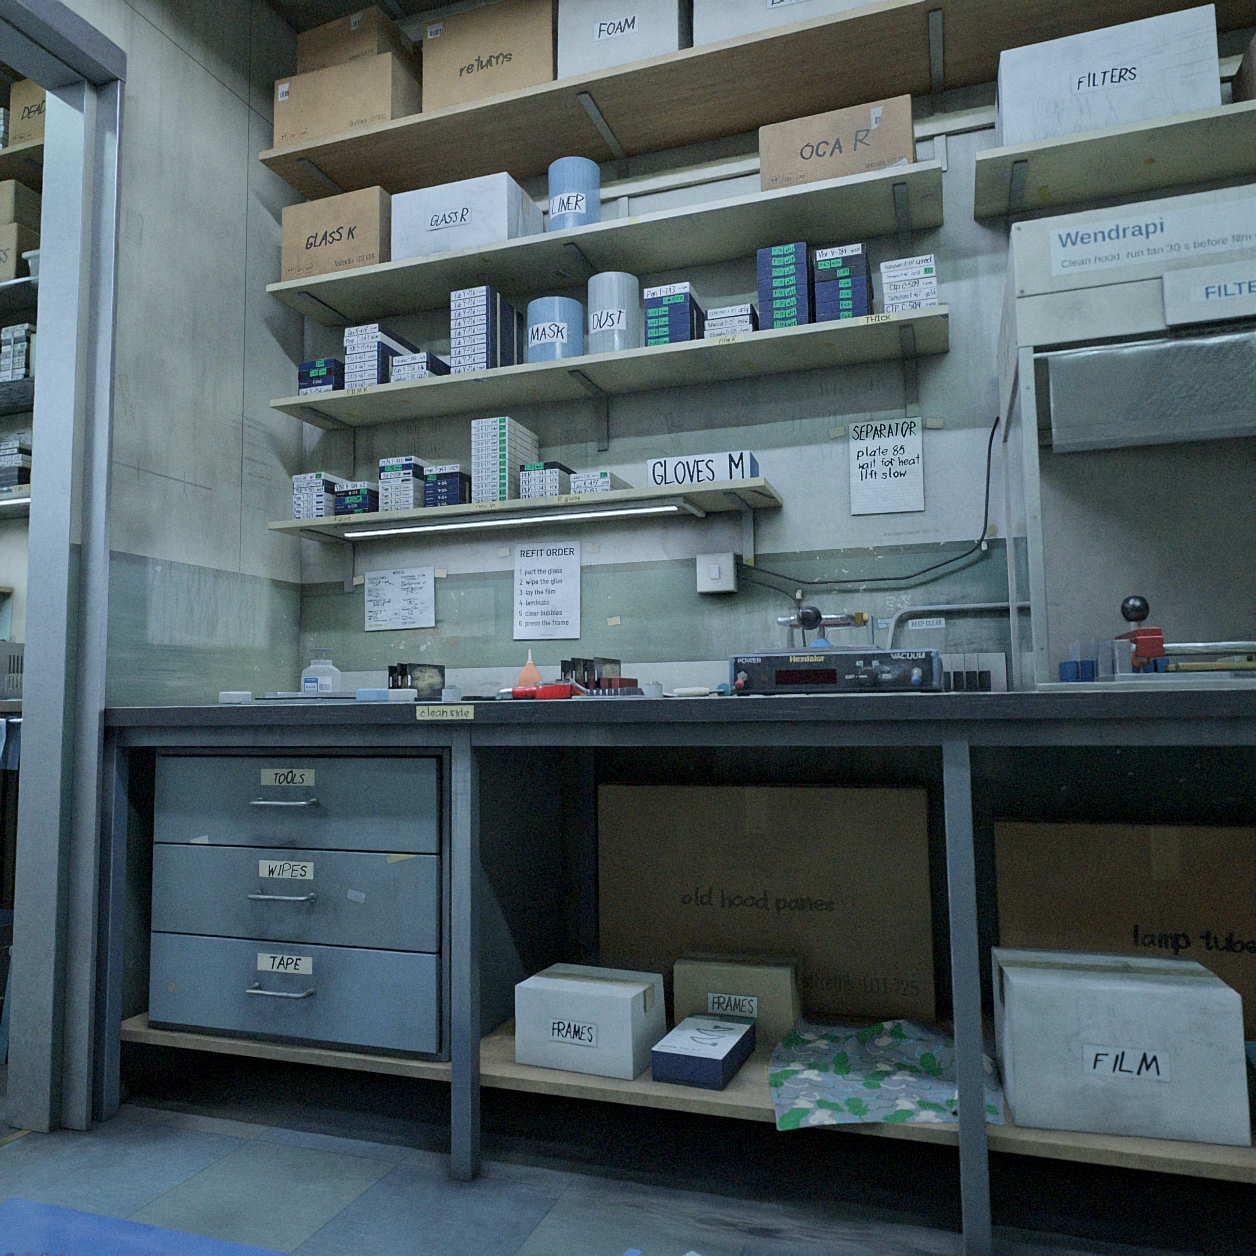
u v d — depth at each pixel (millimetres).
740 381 2185
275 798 1802
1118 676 1394
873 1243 1376
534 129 2200
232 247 2340
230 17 2368
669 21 2009
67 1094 1799
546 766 2109
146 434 2064
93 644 1864
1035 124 1803
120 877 1881
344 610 2482
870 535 2064
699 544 2186
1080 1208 1463
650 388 2242
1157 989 1359
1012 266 1448
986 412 2006
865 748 2033
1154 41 1747
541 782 2080
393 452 2471
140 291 2065
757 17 1963
